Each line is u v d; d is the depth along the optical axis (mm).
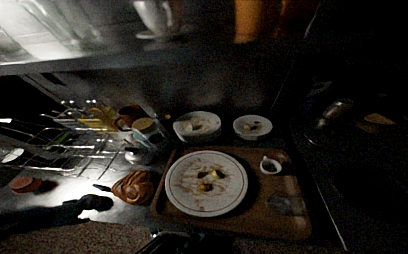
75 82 604
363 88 791
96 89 631
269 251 915
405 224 354
